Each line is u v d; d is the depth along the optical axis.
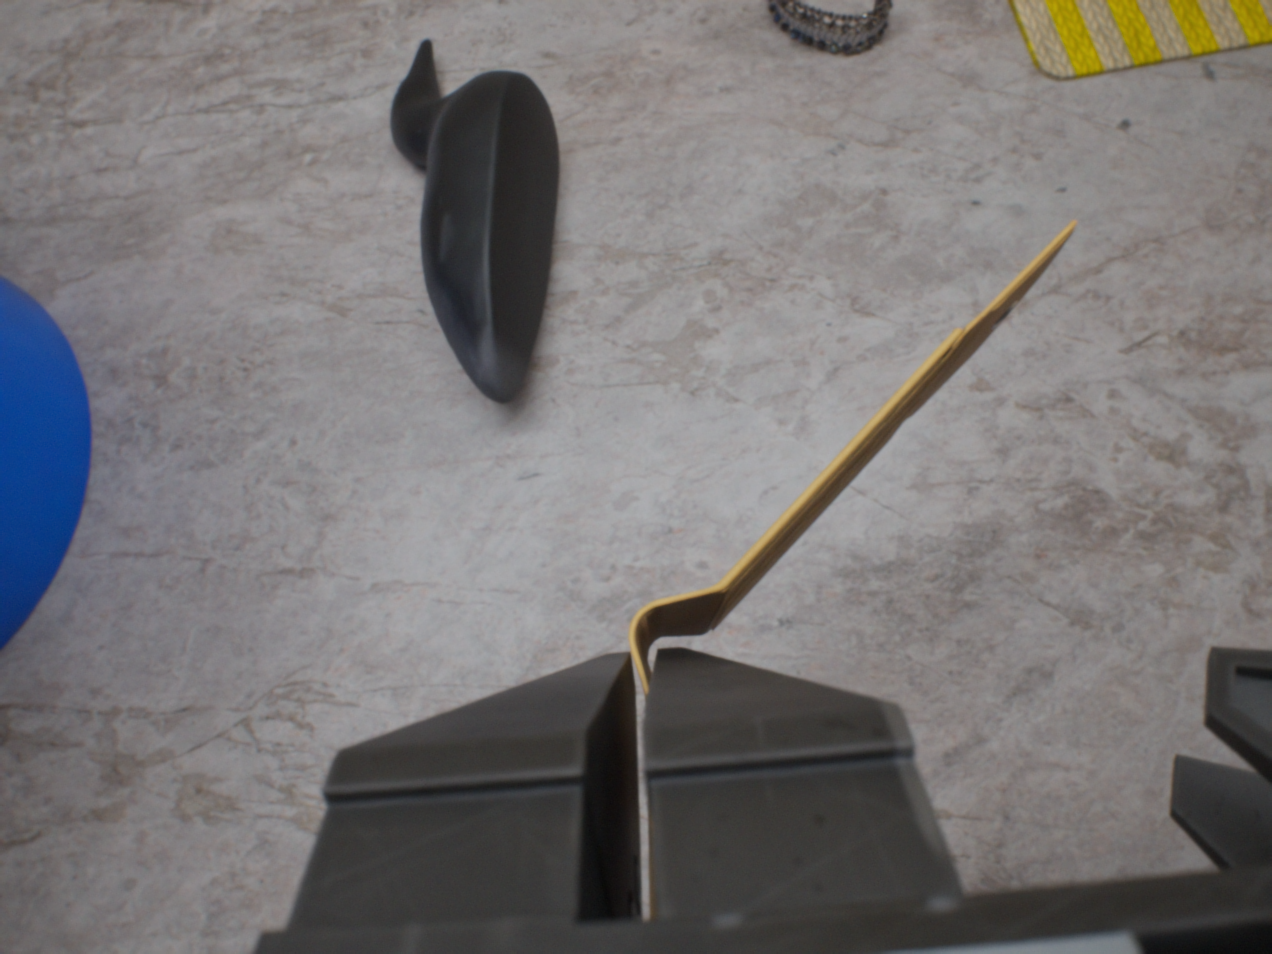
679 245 0.412
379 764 0.076
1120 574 0.362
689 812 0.070
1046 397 0.383
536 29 0.449
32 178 0.446
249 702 0.370
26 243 0.436
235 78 0.453
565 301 0.409
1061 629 0.358
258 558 0.386
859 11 0.440
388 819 0.073
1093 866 0.334
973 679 0.355
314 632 0.376
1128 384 0.382
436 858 0.069
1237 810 0.144
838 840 0.066
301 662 0.373
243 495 0.394
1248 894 0.055
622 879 0.099
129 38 0.465
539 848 0.069
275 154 0.439
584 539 0.380
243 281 0.422
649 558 0.376
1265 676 0.114
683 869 0.066
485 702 0.104
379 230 0.424
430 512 0.387
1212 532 0.364
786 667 0.361
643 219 0.417
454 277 0.353
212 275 0.424
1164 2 0.427
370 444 0.397
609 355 0.400
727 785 0.072
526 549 0.380
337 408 0.402
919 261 0.403
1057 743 0.347
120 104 0.454
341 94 0.446
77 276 0.429
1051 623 0.359
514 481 0.388
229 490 0.395
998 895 0.057
